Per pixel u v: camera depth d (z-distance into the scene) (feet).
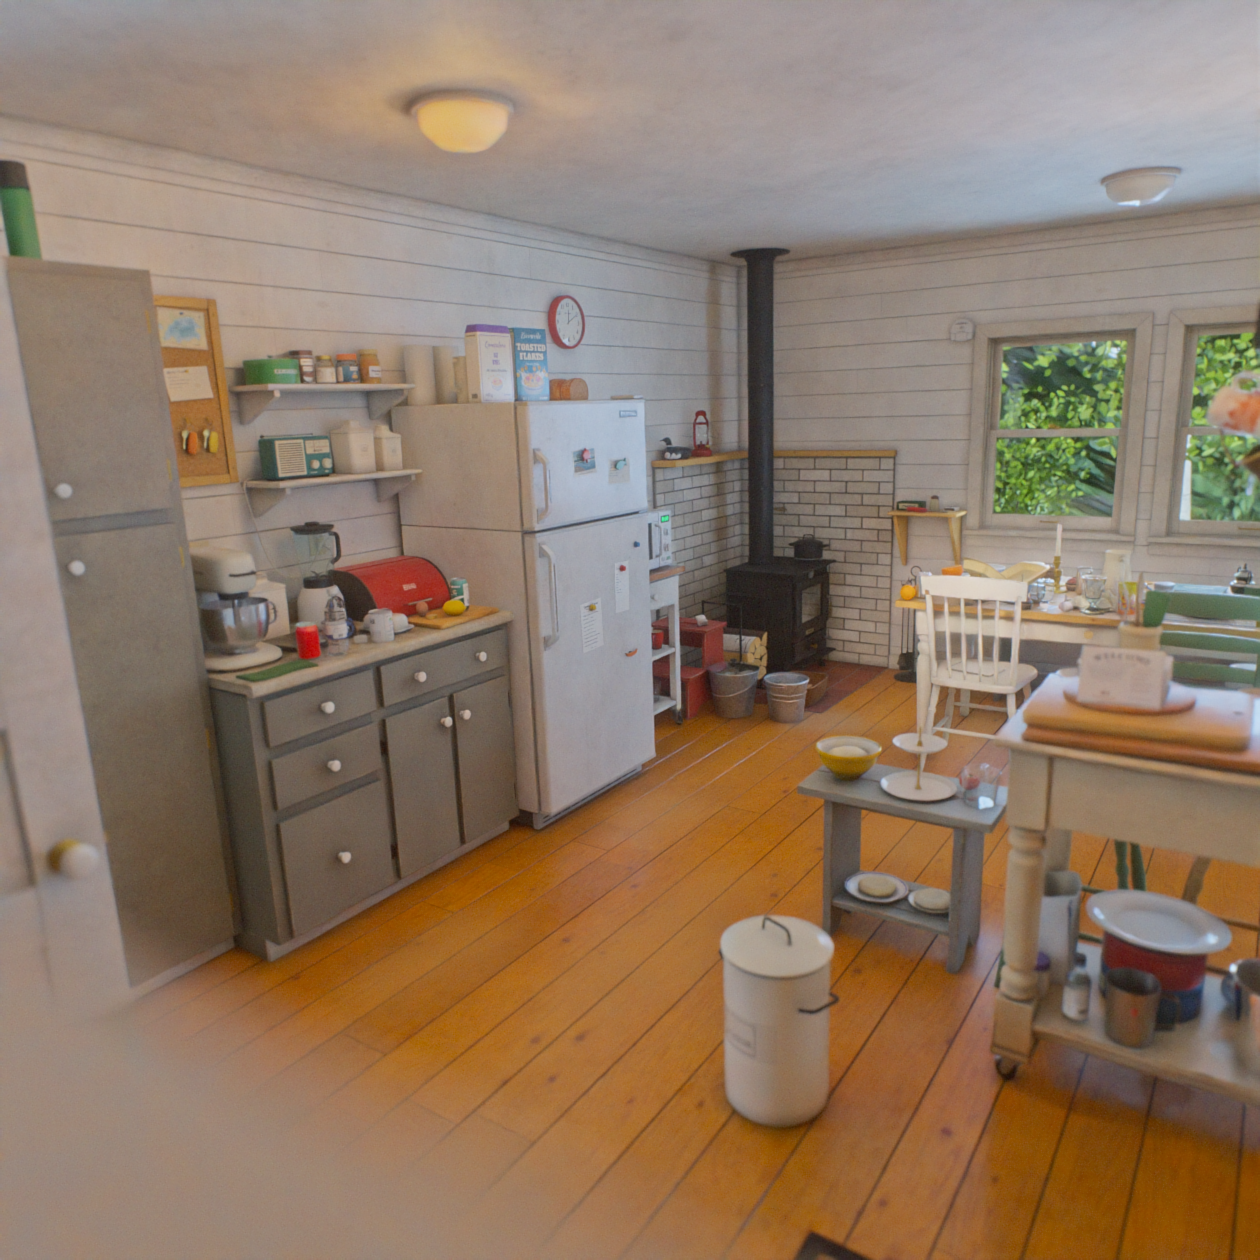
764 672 18.528
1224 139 10.933
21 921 4.917
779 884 11.081
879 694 18.046
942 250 17.520
